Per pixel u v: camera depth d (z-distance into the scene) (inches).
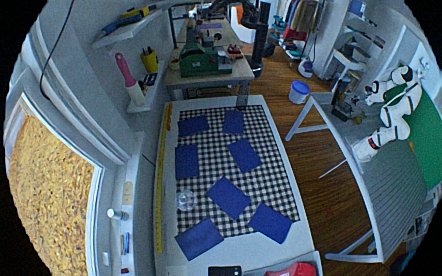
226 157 31.42
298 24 89.78
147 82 24.16
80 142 12.13
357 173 29.77
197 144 33.03
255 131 35.64
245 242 21.88
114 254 12.07
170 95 43.83
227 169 29.85
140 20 14.46
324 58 96.35
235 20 127.88
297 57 110.02
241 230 23.09
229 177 28.88
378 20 51.29
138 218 19.61
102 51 13.50
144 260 16.96
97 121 12.94
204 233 22.24
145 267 16.34
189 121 36.24
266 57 119.47
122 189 17.39
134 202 16.77
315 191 55.40
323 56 96.84
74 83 9.07
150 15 16.52
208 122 36.79
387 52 55.78
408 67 14.85
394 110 19.88
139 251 16.68
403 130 18.66
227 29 69.25
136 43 23.05
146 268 16.47
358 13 51.24
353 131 36.40
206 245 21.04
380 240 17.98
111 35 11.85
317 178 58.83
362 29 67.55
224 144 33.27
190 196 26.36
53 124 8.18
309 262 18.82
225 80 43.04
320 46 96.85
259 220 23.76
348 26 65.70
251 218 23.98
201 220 23.90
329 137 72.35
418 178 24.82
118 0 13.75
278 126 75.28
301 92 77.88
